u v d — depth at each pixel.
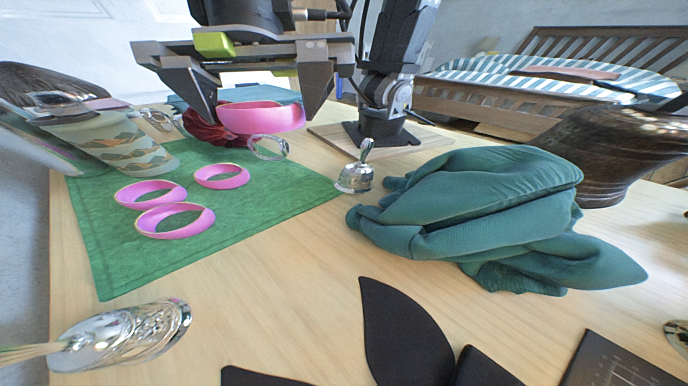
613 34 2.055
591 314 0.181
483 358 0.148
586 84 1.378
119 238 0.241
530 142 0.306
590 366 0.151
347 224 0.255
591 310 0.184
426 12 0.245
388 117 0.378
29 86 0.282
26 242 0.253
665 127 0.200
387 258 0.225
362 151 0.250
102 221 0.263
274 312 0.182
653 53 2.023
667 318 0.179
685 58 1.893
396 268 0.216
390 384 0.141
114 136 0.262
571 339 0.166
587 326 0.174
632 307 0.186
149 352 0.151
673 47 1.902
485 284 0.194
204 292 0.195
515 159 0.196
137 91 0.754
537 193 0.182
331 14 0.166
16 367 0.161
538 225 0.162
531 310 0.184
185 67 0.152
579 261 0.154
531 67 1.782
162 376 0.148
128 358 0.139
